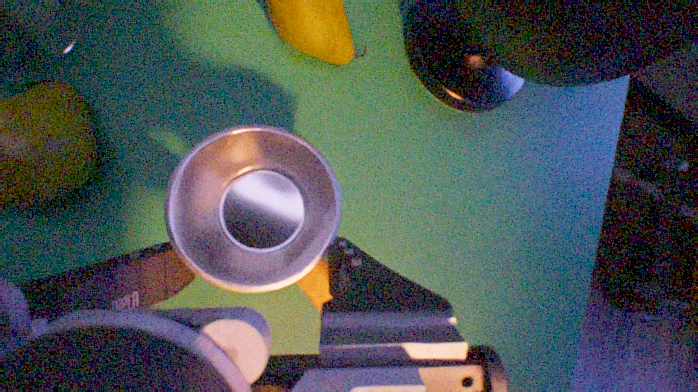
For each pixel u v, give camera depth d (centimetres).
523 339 27.9
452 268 26.8
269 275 15.1
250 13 24.6
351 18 27.3
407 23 28.1
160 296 13.3
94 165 18.3
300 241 18.2
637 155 157.7
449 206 27.6
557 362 28.7
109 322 5.1
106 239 19.6
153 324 5.3
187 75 22.5
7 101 15.2
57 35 19.1
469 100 27.7
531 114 32.2
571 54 16.5
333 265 13.6
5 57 18.4
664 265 126.4
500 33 17.5
